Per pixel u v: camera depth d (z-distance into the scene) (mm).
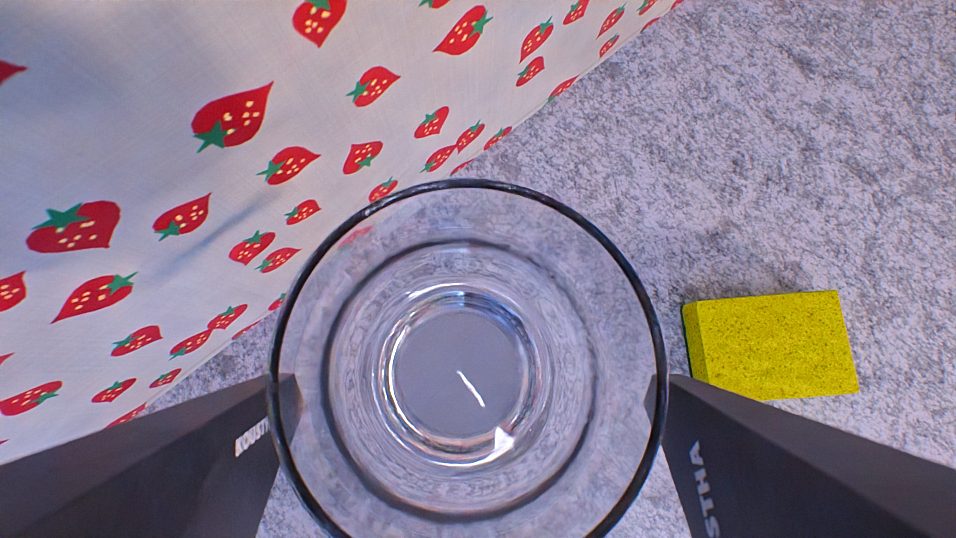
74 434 322
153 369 322
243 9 153
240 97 181
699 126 411
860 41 426
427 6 210
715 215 395
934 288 382
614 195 399
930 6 433
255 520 96
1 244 163
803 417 81
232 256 271
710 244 390
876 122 411
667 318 379
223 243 254
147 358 303
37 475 59
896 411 364
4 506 51
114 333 255
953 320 377
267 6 157
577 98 417
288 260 324
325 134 236
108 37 132
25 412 259
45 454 65
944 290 382
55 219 170
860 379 369
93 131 152
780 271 386
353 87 221
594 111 414
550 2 278
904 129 409
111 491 58
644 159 405
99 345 254
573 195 399
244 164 214
